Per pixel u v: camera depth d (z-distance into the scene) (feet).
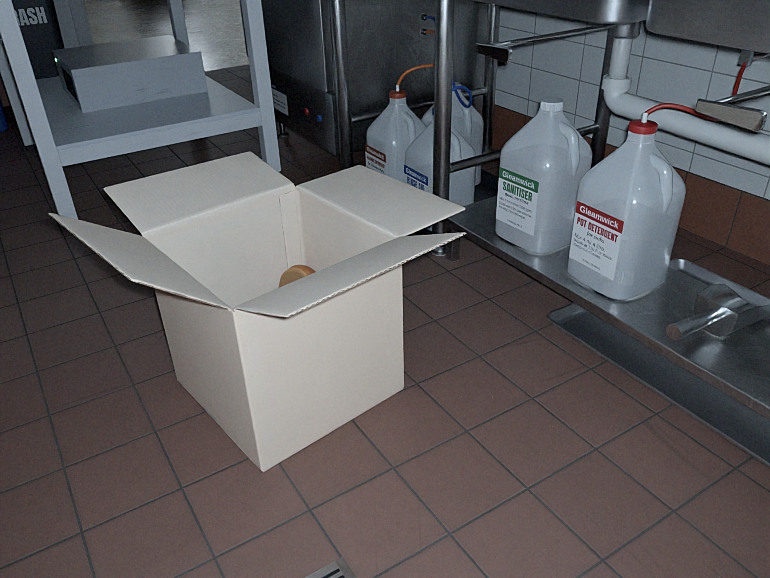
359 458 3.507
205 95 6.898
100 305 4.878
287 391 3.314
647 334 3.712
